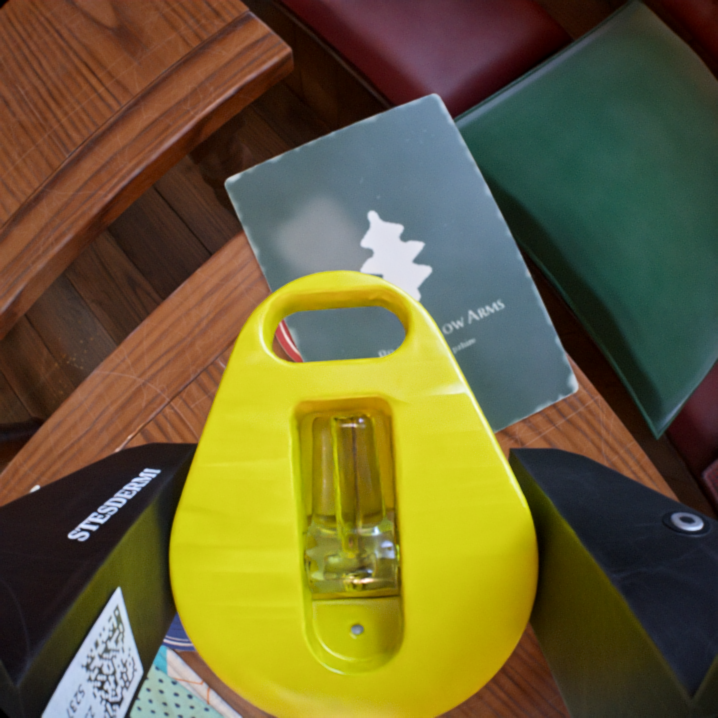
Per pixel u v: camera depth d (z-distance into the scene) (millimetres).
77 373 1036
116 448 307
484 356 310
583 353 768
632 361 515
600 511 76
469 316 310
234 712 304
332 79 776
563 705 312
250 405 86
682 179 472
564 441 313
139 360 307
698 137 474
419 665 80
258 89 330
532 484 90
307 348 307
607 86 481
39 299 1035
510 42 600
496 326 310
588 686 58
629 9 531
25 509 71
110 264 1040
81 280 1038
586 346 739
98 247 1040
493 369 310
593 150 476
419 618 81
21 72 307
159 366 308
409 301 87
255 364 86
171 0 310
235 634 81
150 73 309
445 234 310
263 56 311
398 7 598
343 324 308
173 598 85
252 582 82
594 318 521
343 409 94
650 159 472
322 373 86
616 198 474
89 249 1039
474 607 81
